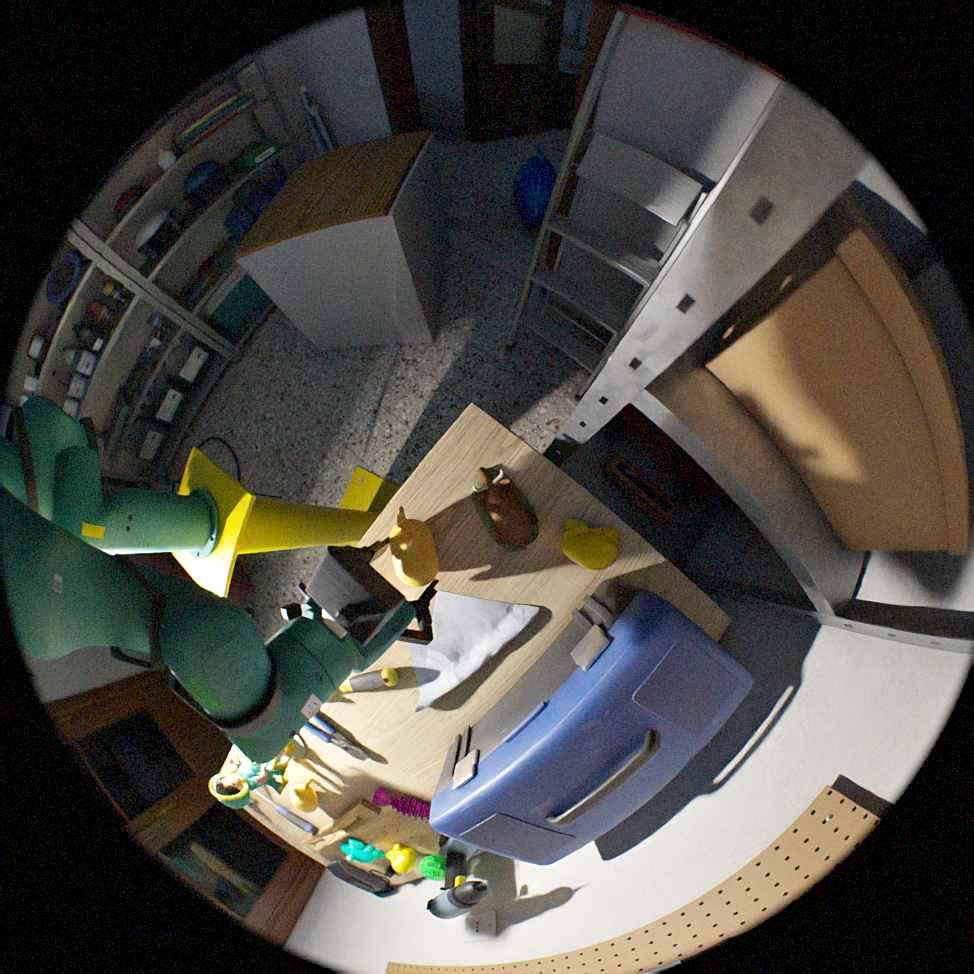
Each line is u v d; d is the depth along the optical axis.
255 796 0.357
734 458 0.222
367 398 1.362
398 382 1.370
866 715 0.090
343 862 0.326
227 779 0.209
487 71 0.785
